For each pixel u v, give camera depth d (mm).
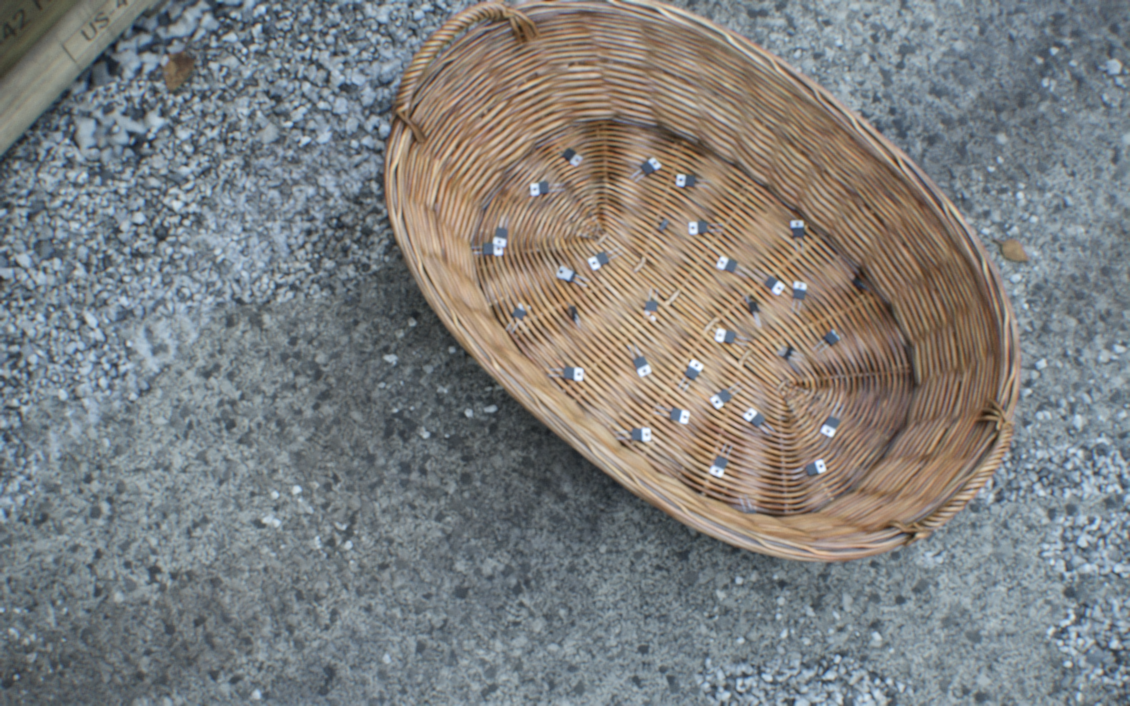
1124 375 1326
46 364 1337
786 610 1289
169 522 1308
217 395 1328
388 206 1192
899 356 1330
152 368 1334
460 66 1225
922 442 1252
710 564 1297
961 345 1238
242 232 1358
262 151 1374
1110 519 1303
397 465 1316
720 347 1327
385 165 1200
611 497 1309
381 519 1307
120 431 1323
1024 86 1379
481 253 1341
